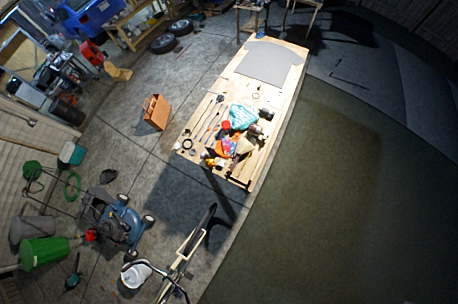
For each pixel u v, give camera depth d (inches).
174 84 94.91
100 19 103.84
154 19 115.46
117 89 101.28
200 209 69.29
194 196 71.45
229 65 54.94
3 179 44.94
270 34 104.92
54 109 70.88
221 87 51.66
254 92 49.79
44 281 57.44
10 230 45.09
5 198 46.80
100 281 58.98
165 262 62.09
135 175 77.46
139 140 84.07
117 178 77.91
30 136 56.37
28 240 44.73
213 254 62.18
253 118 43.88
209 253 62.45
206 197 70.84
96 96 102.81
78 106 102.90
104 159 82.77
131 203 72.70
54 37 138.13
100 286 57.96
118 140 85.87
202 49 104.37
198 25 117.95
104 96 101.08
